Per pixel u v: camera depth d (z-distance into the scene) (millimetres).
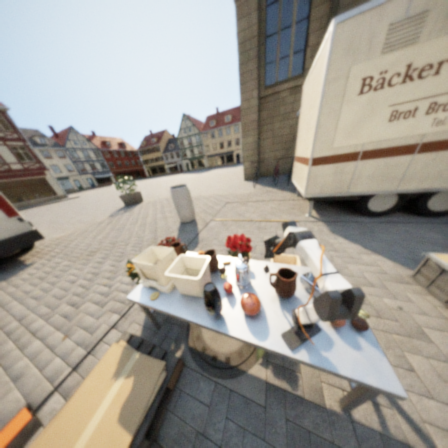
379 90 1674
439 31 1378
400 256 1561
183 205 3243
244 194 5287
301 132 3123
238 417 752
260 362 939
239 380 878
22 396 968
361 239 1922
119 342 1042
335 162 2163
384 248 1711
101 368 910
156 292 973
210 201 5094
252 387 843
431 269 1171
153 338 1177
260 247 2105
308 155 2413
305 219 2705
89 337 1266
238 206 4084
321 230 2273
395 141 1842
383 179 2072
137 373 860
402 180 2004
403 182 2014
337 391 781
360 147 1985
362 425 680
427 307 1081
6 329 1475
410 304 1116
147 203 6545
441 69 1470
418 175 1926
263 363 932
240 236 1408
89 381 860
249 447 670
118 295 1665
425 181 1932
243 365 938
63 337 1297
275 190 5125
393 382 476
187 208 3314
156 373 846
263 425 719
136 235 3248
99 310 1513
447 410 680
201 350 1049
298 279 908
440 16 1340
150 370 864
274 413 746
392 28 1449
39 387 995
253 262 1117
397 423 668
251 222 2956
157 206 5663
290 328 657
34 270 2498
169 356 931
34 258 2950
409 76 1556
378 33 1496
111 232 3691
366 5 1435
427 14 1349
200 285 812
